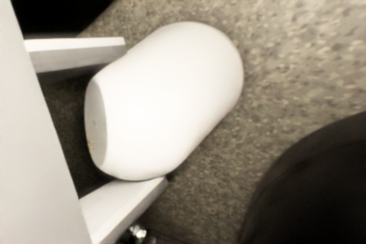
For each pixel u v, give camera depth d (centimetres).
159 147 9.1
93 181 26.6
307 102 13.2
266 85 13.7
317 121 13.3
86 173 26.7
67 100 23.5
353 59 12.0
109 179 24.9
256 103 14.4
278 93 13.6
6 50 5.9
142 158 9.3
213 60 11.3
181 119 9.2
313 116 13.3
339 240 7.8
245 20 13.0
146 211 23.8
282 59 12.9
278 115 14.0
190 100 9.6
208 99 10.4
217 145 16.8
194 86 10.0
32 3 143.5
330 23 11.8
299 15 12.1
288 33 12.4
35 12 145.1
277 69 13.2
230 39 13.7
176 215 21.7
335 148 10.9
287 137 14.3
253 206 13.8
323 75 12.5
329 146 11.3
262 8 12.5
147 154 9.2
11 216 5.4
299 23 12.1
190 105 9.5
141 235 21.6
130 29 16.8
